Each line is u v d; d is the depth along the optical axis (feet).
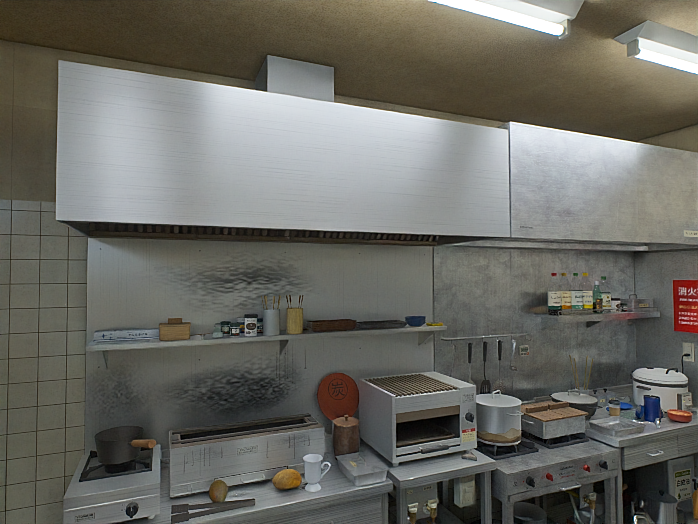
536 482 6.999
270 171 5.352
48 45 6.283
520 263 9.523
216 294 7.108
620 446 7.748
